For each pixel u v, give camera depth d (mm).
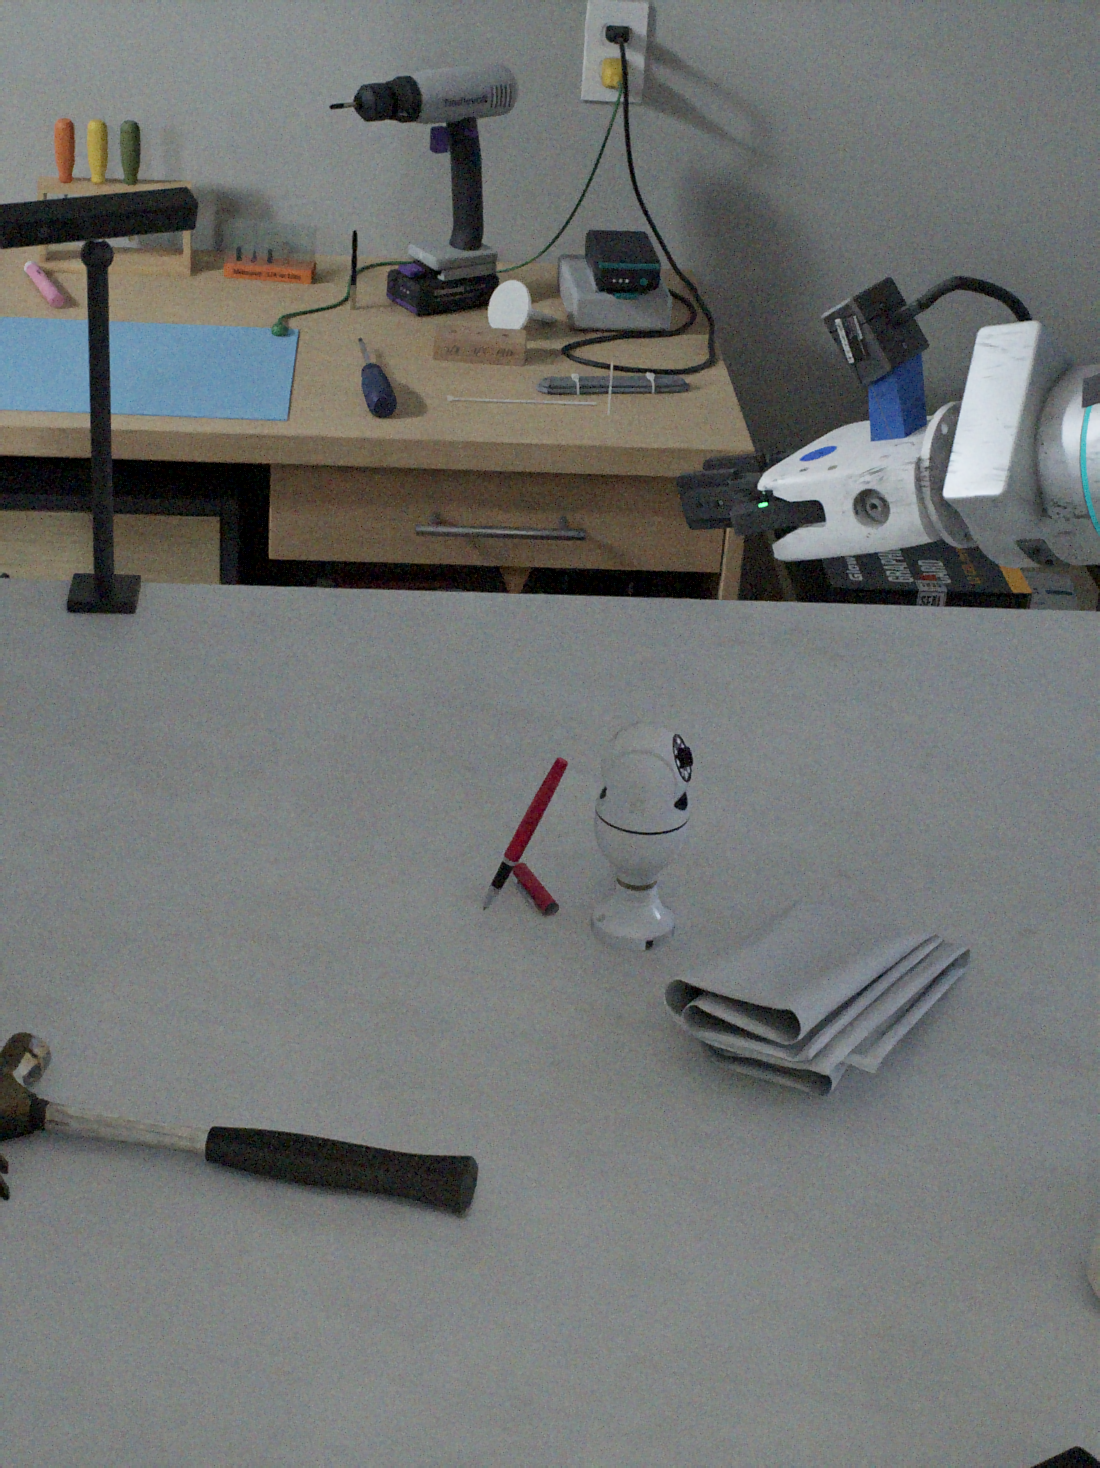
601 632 2311
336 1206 1573
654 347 2820
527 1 2924
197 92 2948
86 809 1977
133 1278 1502
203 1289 1498
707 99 2989
